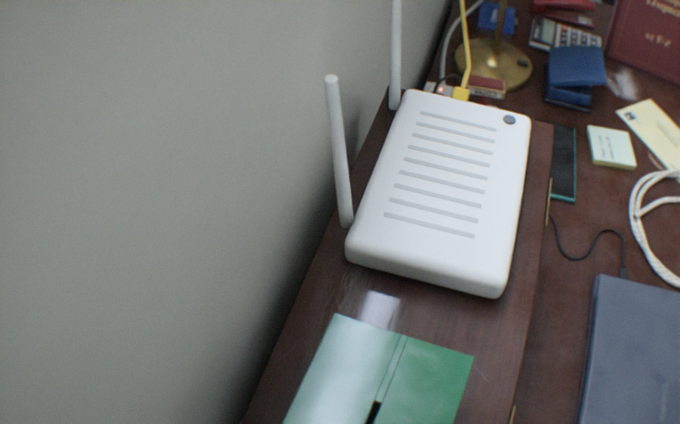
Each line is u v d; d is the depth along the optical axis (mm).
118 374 243
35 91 155
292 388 375
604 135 831
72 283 197
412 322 406
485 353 386
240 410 441
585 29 1051
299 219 479
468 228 420
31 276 172
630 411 536
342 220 427
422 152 471
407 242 413
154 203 247
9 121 147
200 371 342
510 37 1012
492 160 463
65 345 198
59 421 199
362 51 548
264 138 359
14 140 151
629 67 969
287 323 408
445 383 299
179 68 239
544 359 611
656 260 679
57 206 180
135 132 219
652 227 725
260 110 341
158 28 213
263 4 303
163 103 234
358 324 325
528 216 464
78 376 210
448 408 289
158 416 293
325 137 495
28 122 156
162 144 242
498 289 395
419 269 407
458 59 947
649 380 557
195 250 300
